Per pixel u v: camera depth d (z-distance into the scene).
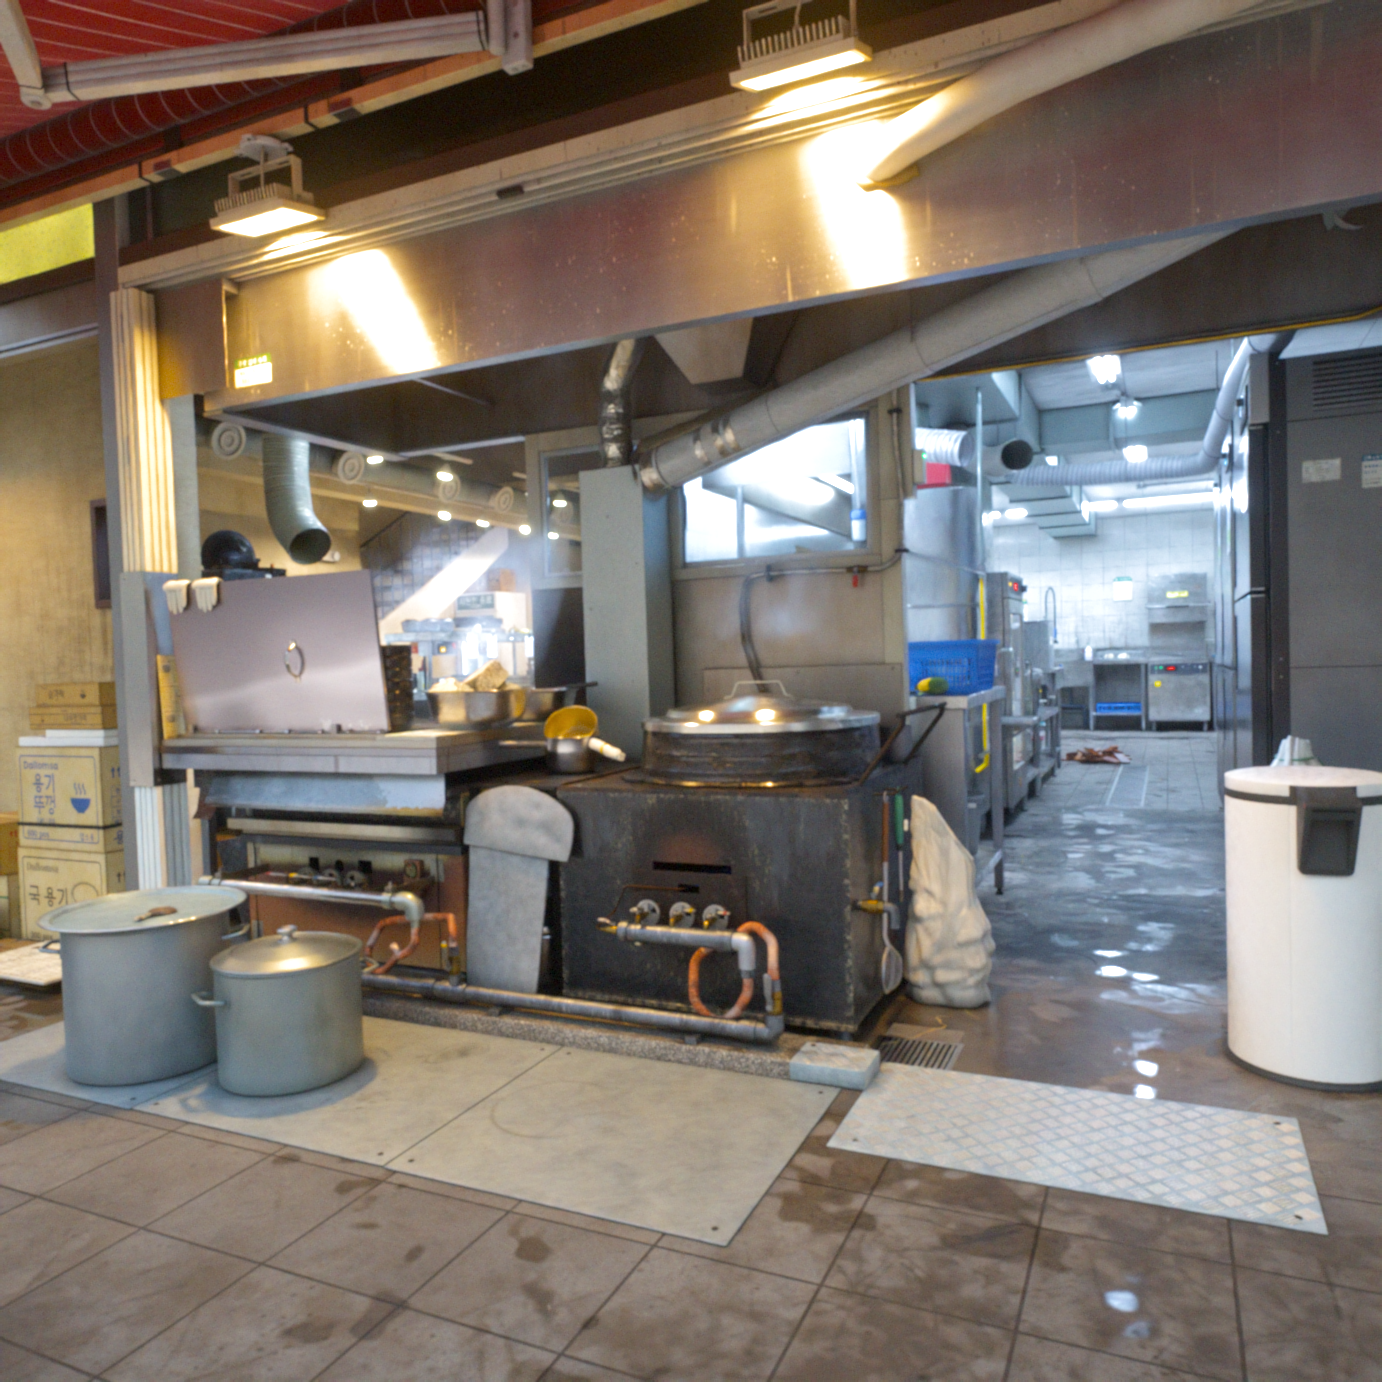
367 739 3.108
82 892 3.743
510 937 2.948
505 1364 1.487
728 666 3.676
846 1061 2.430
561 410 3.986
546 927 3.055
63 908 2.730
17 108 3.173
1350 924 2.281
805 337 3.562
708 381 3.498
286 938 2.585
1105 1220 1.810
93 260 3.522
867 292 2.539
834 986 2.615
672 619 3.761
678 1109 2.302
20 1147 2.229
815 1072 2.418
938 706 3.018
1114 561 12.750
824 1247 1.755
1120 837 5.441
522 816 2.944
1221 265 3.020
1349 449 3.322
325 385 3.240
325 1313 1.618
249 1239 1.837
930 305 3.378
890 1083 2.407
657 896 2.812
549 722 3.332
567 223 2.848
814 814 2.618
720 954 2.746
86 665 4.158
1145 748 10.120
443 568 11.225
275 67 2.607
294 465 4.383
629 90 2.695
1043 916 3.883
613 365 3.601
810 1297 1.620
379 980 3.033
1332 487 3.346
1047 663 8.727
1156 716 11.972
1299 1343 1.478
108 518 3.546
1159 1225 1.789
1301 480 3.382
